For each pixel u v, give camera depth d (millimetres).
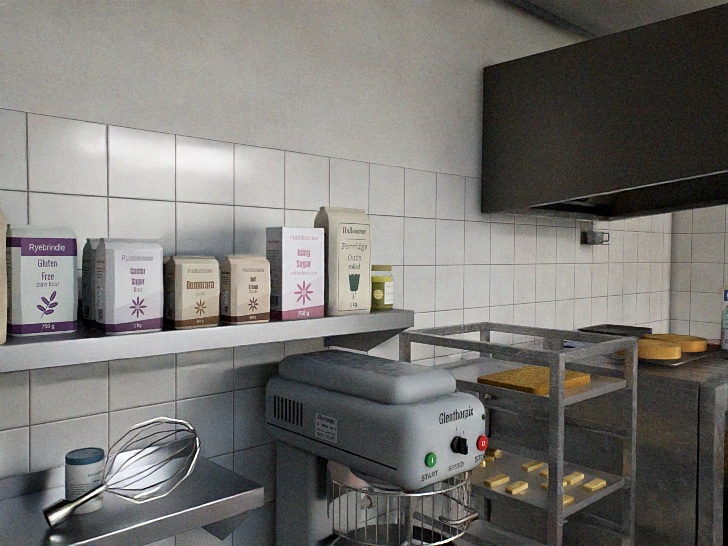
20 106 1189
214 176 1469
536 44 2380
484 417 1239
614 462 1866
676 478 1740
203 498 1191
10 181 1181
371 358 1411
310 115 1656
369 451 1187
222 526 1362
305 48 1638
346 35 1733
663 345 1955
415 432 1120
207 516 1168
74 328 1066
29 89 1198
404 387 1182
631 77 1791
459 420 1192
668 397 1750
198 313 1139
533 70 2019
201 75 1439
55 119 1231
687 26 1682
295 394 1360
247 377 1548
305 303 1304
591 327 2570
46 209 1224
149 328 1077
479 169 2164
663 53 1727
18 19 1183
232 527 1332
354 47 1755
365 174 1798
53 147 1229
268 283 1240
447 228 2057
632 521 1662
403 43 1888
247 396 1549
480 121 2159
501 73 2107
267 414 1435
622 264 2933
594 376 1713
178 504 1163
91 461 1124
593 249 2738
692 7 2332
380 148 1836
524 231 2367
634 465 1663
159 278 1085
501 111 2109
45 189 1222
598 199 2590
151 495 1205
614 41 1825
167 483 1267
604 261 2811
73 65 1250
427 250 1992
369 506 1602
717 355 2136
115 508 1145
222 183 1484
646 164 1763
